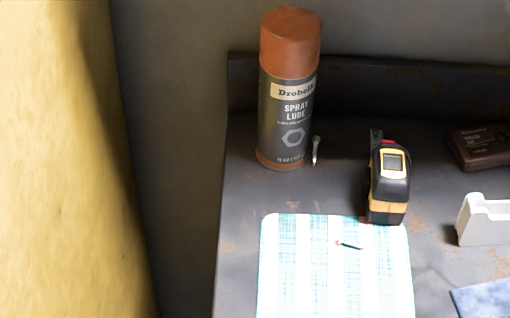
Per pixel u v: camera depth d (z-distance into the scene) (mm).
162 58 853
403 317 687
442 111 876
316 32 687
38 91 533
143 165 1007
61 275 616
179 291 1273
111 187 839
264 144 803
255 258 738
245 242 752
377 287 713
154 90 895
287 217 775
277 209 785
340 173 824
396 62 830
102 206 790
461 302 697
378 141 842
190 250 1168
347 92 859
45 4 533
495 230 731
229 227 766
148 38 829
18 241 495
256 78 846
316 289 711
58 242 606
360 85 849
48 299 574
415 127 881
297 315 689
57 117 592
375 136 846
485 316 685
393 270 728
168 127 946
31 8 499
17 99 483
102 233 793
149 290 1173
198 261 1193
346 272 725
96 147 750
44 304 561
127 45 838
